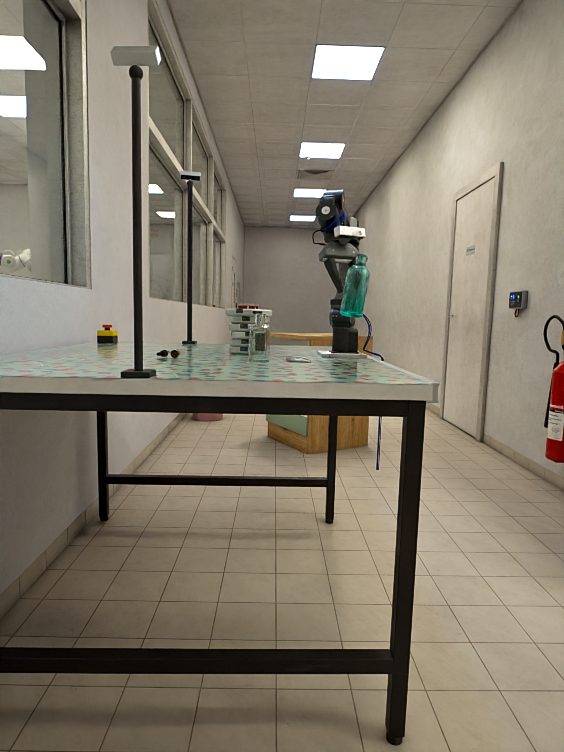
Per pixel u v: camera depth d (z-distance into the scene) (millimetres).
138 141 986
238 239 11066
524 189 3463
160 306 3697
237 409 1036
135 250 1010
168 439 3907
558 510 2620
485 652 1479
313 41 4146
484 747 1146
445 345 4920
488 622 1628
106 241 2489
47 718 1197
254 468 3220
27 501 1739
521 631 1583
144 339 3263
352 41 4130
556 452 2761
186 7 3721
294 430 3691
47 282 1863
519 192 3534
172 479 2333
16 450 1656
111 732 1162
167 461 3324
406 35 4020
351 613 1661
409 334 6356
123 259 2774
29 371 1085
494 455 3673
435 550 2132
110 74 2483
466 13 3706
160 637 1512
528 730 1196
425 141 5835
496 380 3840
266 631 1555
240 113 5672
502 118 3826
